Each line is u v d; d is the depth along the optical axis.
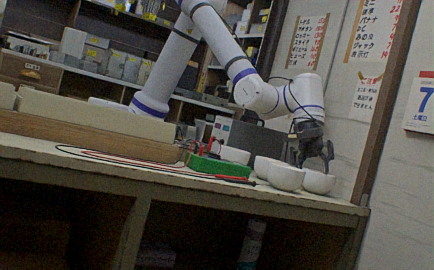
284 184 1.309
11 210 1.249
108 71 2.848
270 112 1.586
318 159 1.668
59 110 1.132
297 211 1.290
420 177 1.307
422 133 1.328
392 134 1.419
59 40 4.077
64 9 4.059
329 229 1.517
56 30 4.053
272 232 1.753
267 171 1.345
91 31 4.195
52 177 0.967
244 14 3.578
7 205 1.284
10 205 1.291
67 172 0.980
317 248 1.544
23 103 1.091
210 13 1.680
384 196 1.397
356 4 1.665
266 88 1.513
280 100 1.581
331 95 1.679
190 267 1.669
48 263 1.146
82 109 1.157
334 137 1.623
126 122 1.215
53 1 4.006
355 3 1.670
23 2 3.896
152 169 1.094
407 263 1.285
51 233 1.268
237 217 1.918
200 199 1.140
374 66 1.535
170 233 1.784
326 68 1.730
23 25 3.923
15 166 0.929
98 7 4.019
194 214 1.821
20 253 1.161
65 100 1.135
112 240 1.168
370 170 1.424
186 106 3.359
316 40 1.810
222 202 1.171
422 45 1.391
